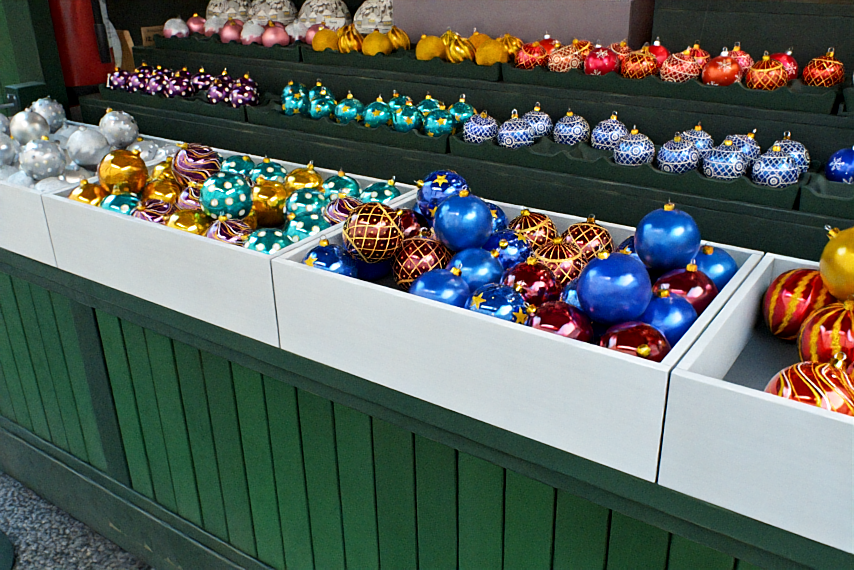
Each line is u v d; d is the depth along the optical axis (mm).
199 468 1543
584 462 641
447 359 687
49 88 1390
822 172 840
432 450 1144
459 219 764
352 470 1269
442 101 1128
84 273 990
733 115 908
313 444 1305
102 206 942
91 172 1122
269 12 1476
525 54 1047
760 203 807
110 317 1534
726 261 739
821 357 632
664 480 603
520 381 649
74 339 1652
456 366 684
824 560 550
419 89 1144
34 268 1062
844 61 951
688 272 701
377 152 1065
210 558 1614
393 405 749
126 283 942
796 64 930
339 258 769
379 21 1339
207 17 1561
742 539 582
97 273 972
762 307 723
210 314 866
